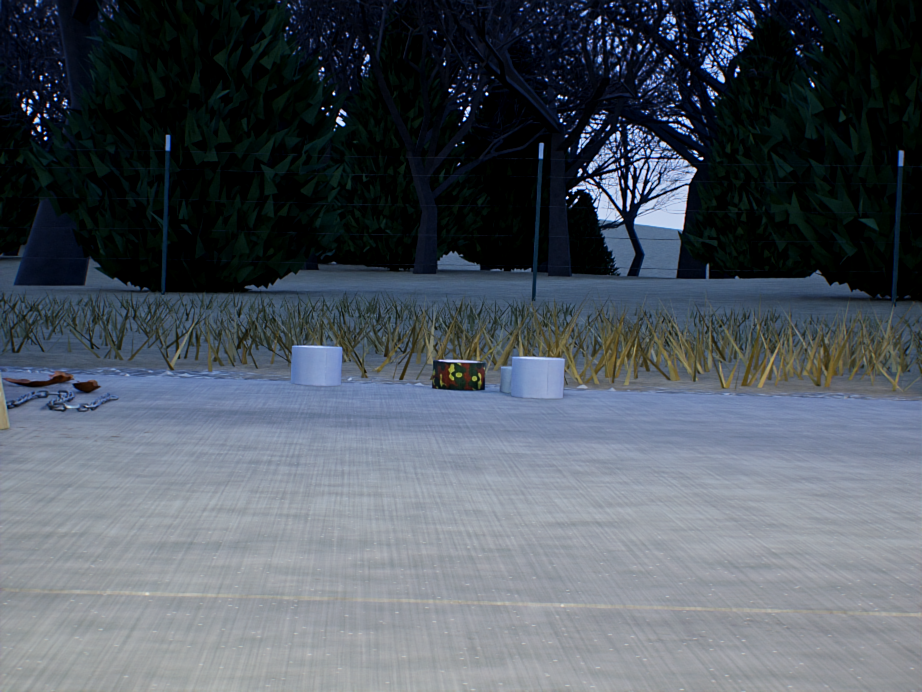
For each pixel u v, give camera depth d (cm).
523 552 206.0
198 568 188.2
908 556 213.0
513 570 193.7
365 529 219.3
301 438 325.7
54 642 150.6
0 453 285.8
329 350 460.1
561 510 242.3
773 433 369.0
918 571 202.4
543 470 288.5
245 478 264.9
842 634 165.5
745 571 198.3
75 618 160.7
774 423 393.5
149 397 404.6
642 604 176.8
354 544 207.5
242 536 210.5
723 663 151.5
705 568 199.4
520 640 157.9
